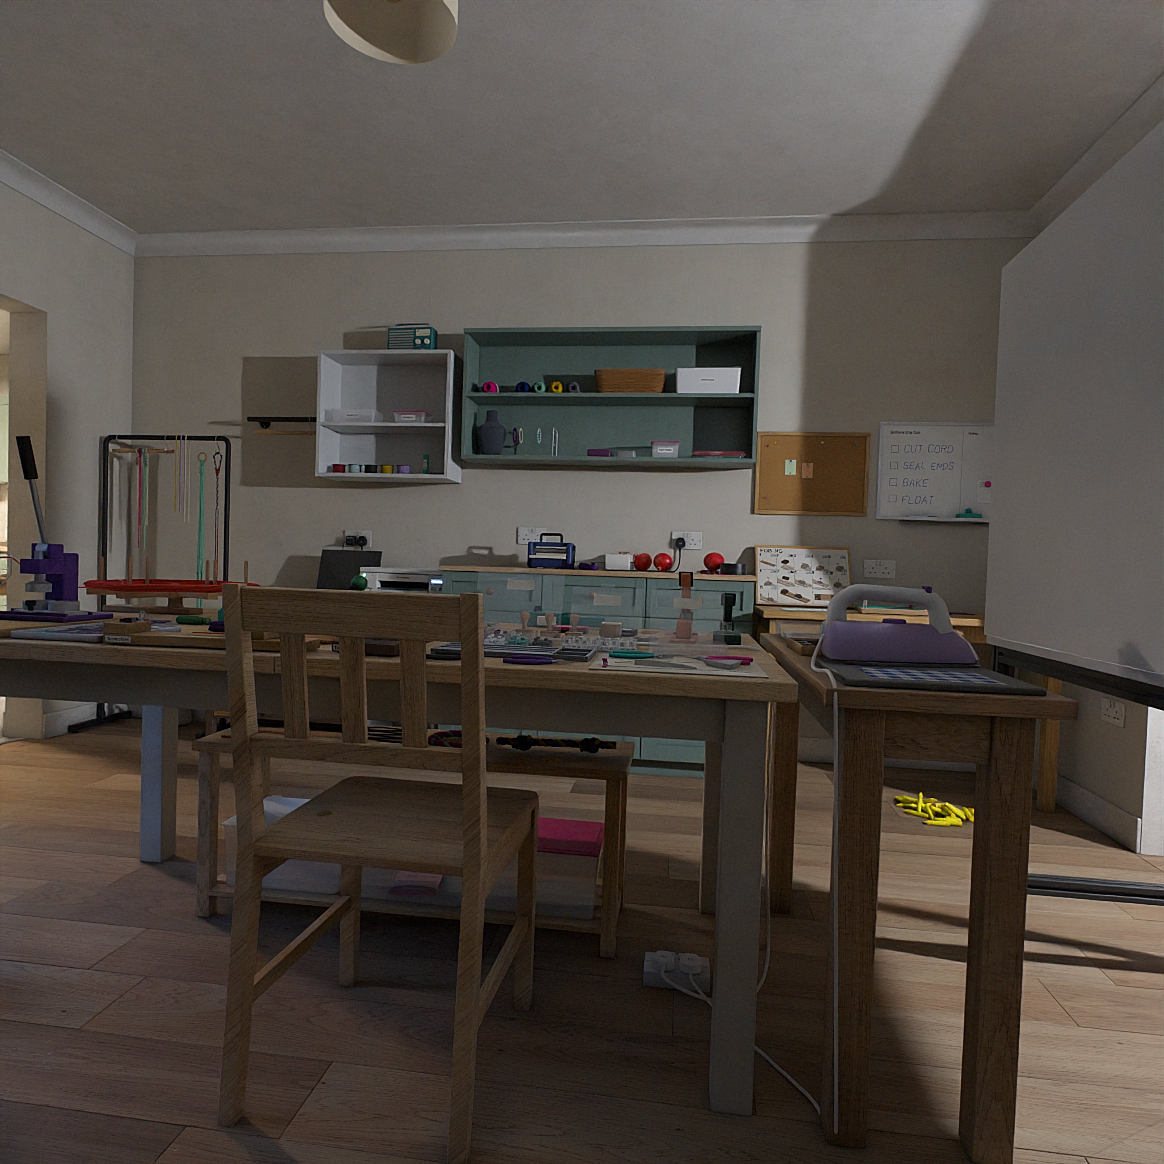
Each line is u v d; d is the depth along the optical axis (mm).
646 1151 1204
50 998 1557
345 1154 1177
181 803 2781
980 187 3253
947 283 3568
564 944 1847
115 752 3444
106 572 3933
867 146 2969
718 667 1340
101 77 2694
